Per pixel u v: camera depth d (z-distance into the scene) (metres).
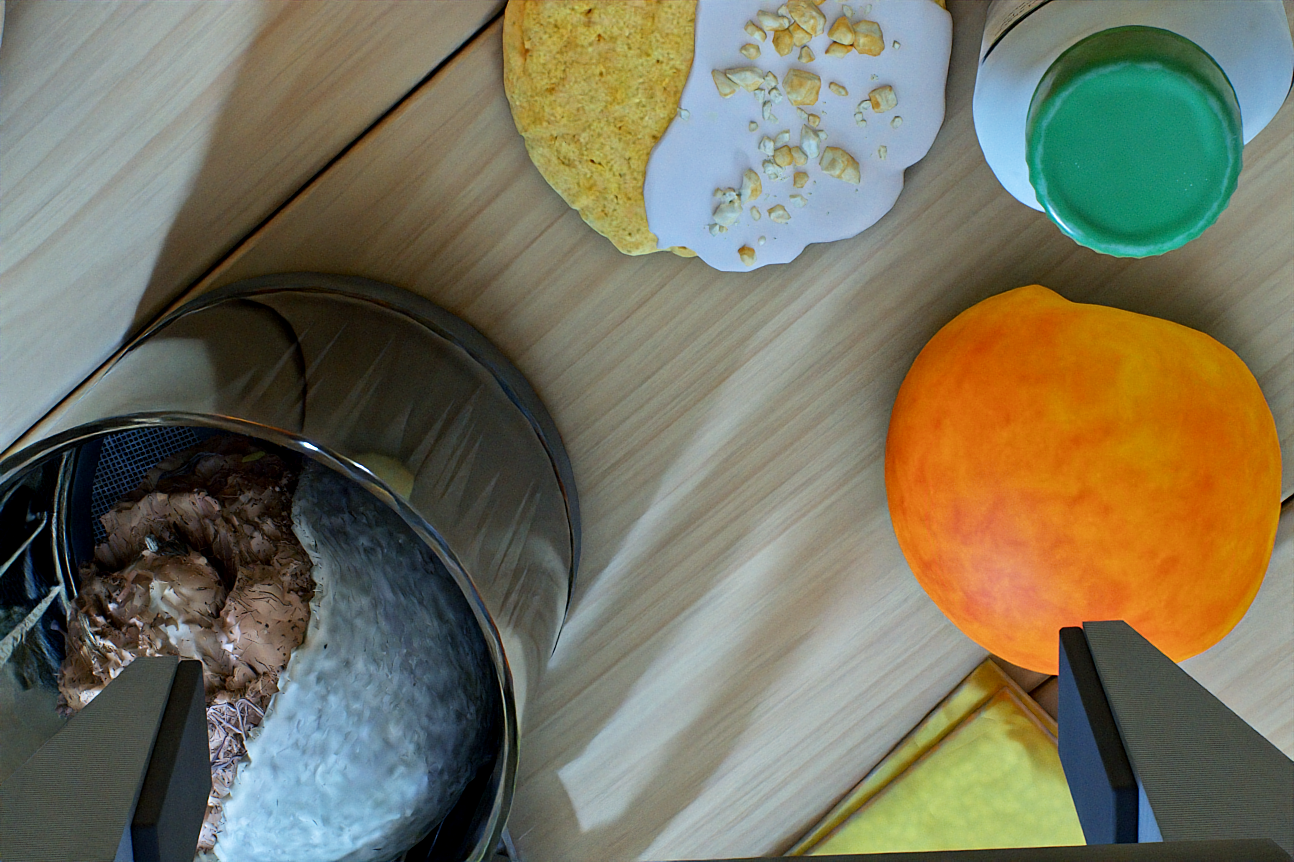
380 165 0.636
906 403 0.612
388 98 0.632
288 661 0.568
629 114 0.614
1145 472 0.591
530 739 0.669
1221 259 0.621
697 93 0.610
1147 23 0.520
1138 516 0.592
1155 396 0.592
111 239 0.647
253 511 0.579
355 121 0.634
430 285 0.642
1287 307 0.622
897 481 0.615
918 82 0.607
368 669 0.569
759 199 0.615
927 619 0.650
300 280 0.634
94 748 0.267
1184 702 0.269
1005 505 0.595
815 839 0.662
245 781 0.569
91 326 0.653
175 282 0.648
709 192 0.616
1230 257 0.621
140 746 0.268
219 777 0.573
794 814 0.667
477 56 0.627
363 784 0.574
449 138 0.632
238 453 0.601
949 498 0.602
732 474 0.646
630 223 0.622
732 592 0.654
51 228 0.648
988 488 0.596
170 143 0.640
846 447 0.642
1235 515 0.600
